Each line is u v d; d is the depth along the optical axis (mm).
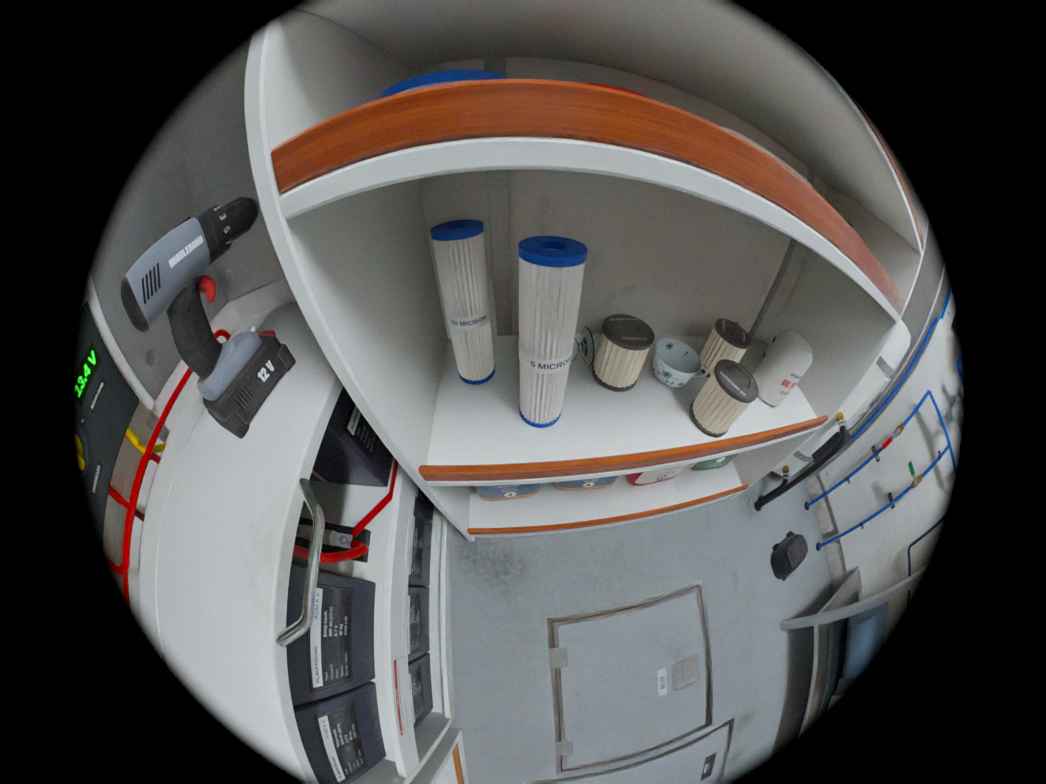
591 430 387
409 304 308
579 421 398
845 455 474
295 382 237
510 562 643
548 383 321
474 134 80
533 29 88
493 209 346
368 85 105
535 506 658
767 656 290
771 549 554
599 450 365
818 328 356
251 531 128
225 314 356
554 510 650
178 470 141
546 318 254
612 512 638
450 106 67
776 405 397
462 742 256
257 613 85
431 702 330
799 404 405
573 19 63
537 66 174
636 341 365
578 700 363
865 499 324
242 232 150
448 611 526
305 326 310
